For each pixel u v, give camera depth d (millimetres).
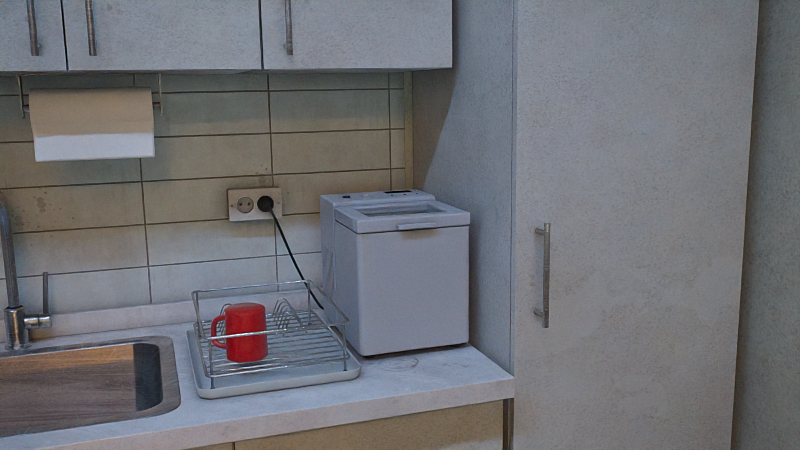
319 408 1323
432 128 1806
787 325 1587
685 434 1651
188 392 1396
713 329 1628
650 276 1553
